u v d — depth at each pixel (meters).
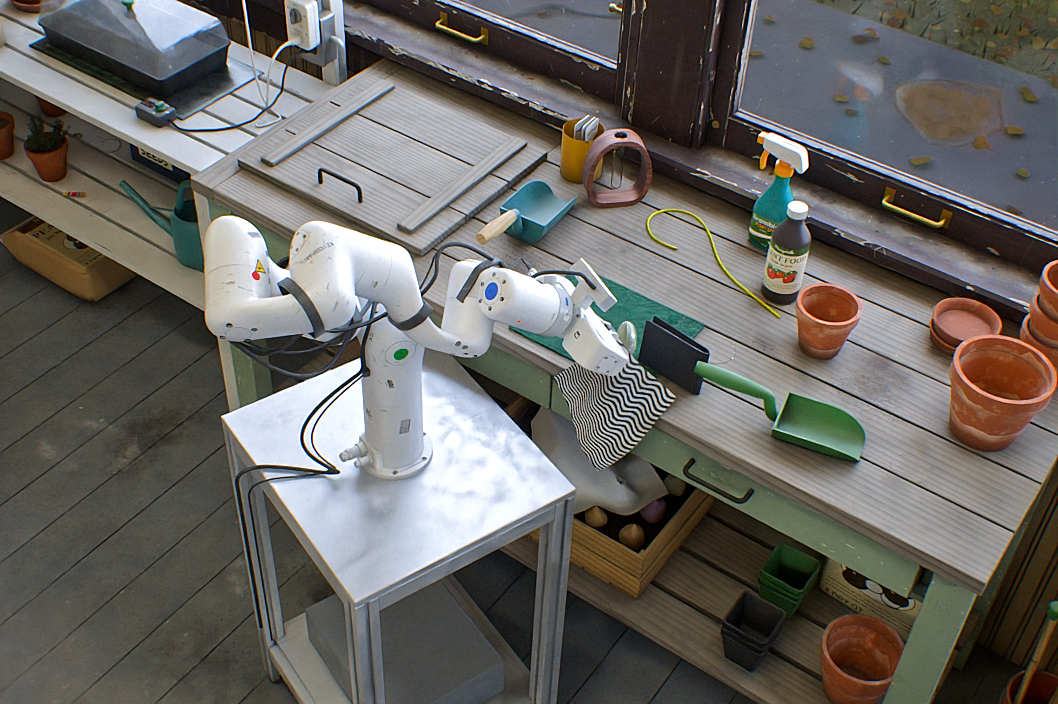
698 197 2.555
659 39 2.469
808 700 2.492
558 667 2.453
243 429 2.187
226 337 1.723
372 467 2.121
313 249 1.717
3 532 2.972
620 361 1.923
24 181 3.288
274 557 2.948
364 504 2.076
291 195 2.512
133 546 2.956
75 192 3.251
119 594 2.858
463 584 2.911
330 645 2.484
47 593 2.853
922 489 2.012
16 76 2.902
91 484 3.087
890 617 2.582
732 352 2.228
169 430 3.224
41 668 2.714
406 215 2.446
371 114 2.695
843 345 2.250
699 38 2.415
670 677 2.753
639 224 2.484
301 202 2.496
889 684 2.380
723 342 2.246
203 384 3.347
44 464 3.127
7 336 3.452
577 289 1.941
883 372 2.204
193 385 3.343
